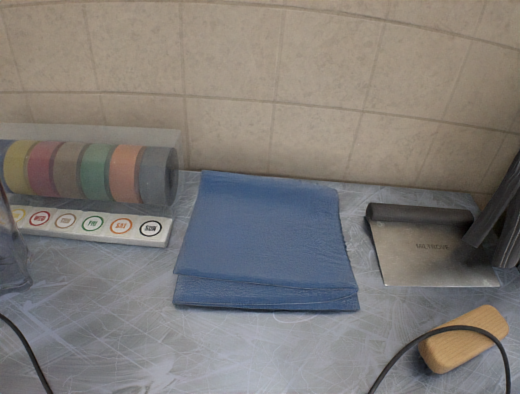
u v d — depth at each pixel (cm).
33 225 33.5
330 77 37.0
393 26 32.9
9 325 25.3
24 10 31.2
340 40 34.2
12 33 32.8
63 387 22.7
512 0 29.8
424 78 36.5
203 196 39.3
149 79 37.3
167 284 31.3
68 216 35.1
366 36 33.8
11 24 32.1
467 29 32.4
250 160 44.7
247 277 31.2
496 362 26.9
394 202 44.0
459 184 46.8
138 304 29.3
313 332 28.8
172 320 28.5
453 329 25.1
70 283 30.1
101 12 32.0
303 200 39.7
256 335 28.2
